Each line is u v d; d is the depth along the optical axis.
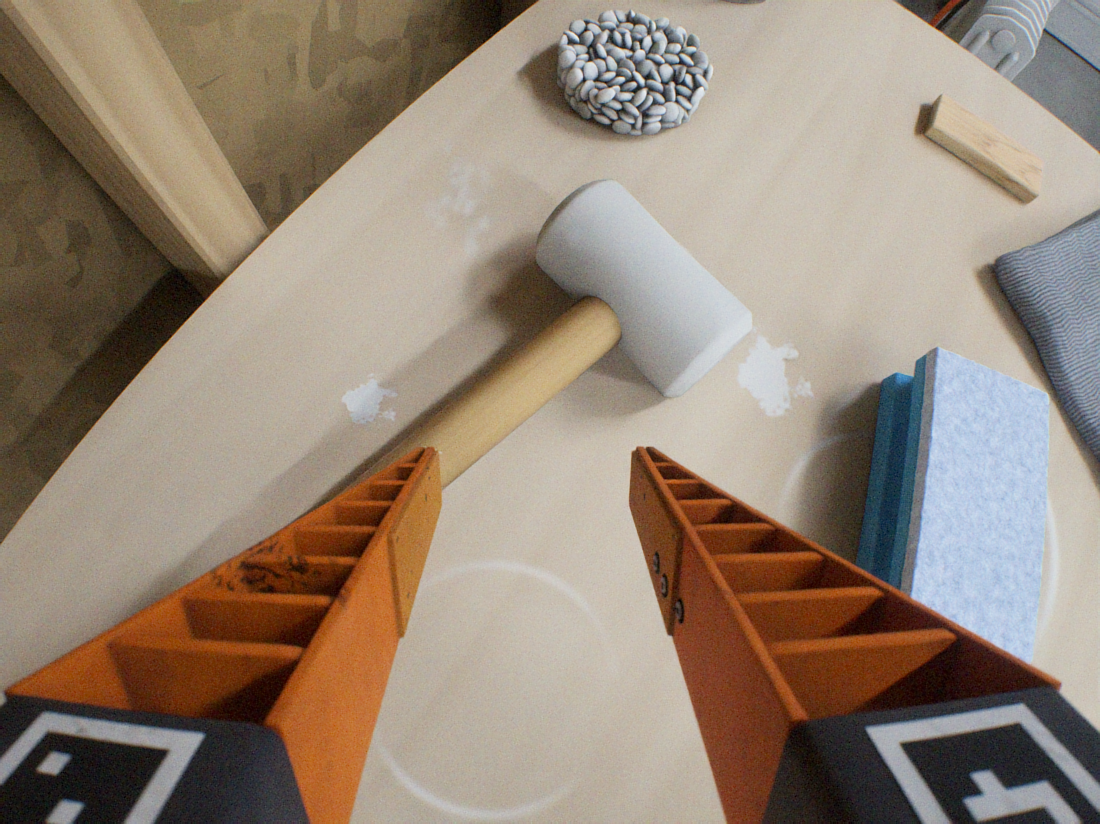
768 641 0.072
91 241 0.338
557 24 0.342
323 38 0.400
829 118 0.341
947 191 0.335
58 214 0.305
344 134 0.496
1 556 0.229
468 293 0.284
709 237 0.306
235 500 0.248
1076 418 0.292
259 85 0.380
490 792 0.225
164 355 0.262
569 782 0.229
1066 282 0.307
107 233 0.346
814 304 0.301
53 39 0.144
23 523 0.234
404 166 0.302
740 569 0.081
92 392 0.416
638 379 0.280
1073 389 0.293
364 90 0.479
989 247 0.326
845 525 0.269
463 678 0.237
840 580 0.078
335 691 0.063
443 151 0.307
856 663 0.061
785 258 0.307
